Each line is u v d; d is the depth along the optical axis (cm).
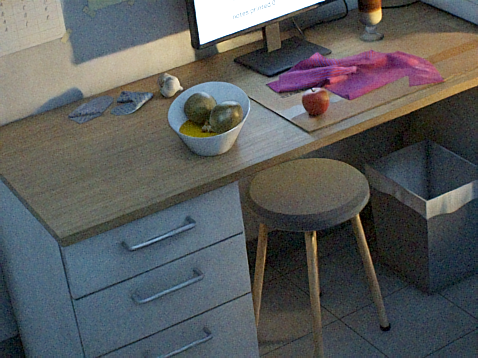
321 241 345.1
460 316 298.2
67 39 280.8
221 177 238.5
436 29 298.1
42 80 281.3
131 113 275.4
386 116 256.5
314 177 282.8
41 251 242.8
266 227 286.0
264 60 292.1
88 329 235.8
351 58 280.5
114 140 262.4
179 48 298.3
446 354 283.9
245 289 254.0
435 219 297.2
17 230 258.2
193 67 297.4
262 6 285.8
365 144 335.2
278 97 271.0
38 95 282.2
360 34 303.2
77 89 287.2
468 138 316.3
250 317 257.8
